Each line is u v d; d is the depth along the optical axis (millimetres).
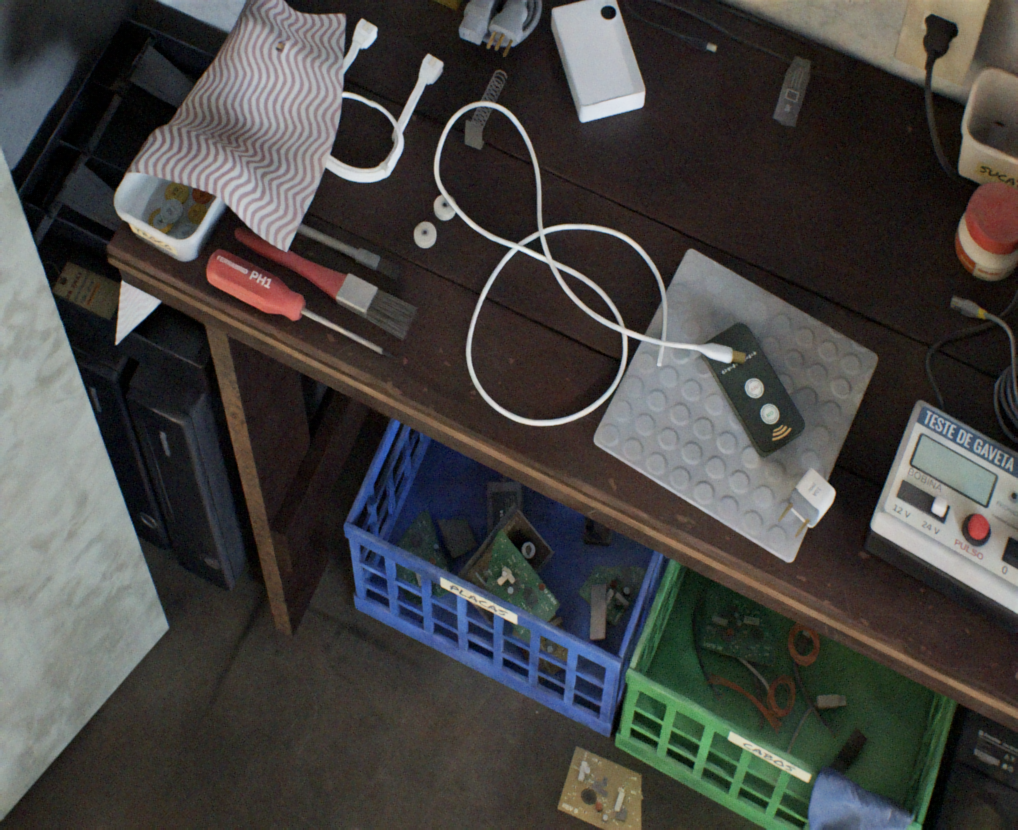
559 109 1628
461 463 2372
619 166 1596
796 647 2228
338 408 2091
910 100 1629
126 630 2161
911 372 1488
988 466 1374
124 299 1650
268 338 1526
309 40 1655
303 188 1581
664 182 1587
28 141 2071
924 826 2081
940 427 1391
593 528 2312
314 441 2070
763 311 1515
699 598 2273
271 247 1546
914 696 2203
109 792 2166
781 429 1450
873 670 2221
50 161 2079
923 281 1533
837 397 1473
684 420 1465
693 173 1591
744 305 1518
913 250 1548
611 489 1439
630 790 2159
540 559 2258
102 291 2025
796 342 1500
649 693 2011
